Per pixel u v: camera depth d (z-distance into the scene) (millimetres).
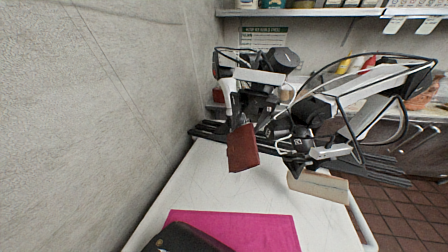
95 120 357
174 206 469
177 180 552
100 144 377
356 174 547
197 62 857
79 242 362
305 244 387
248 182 547
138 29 437
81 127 330
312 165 426
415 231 1075
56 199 305
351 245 386
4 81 222
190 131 781
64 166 310
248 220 434
